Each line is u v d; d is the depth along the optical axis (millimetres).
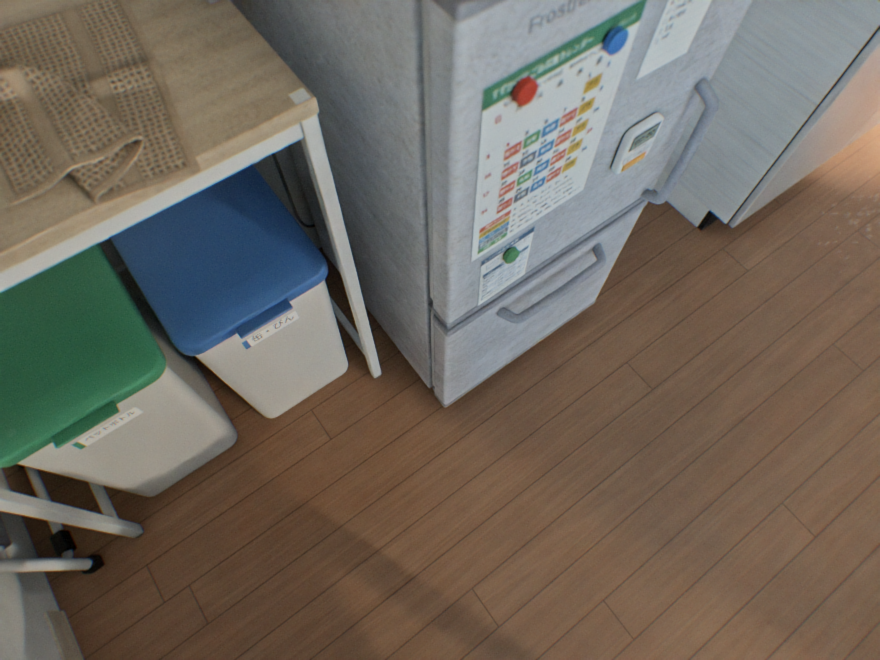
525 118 603
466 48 471
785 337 1463
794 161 1336
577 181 808
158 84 642
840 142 1512
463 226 703
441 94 526
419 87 563
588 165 790
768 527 1266
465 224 702
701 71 788
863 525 1269
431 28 479
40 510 936
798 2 1083
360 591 1210
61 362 899
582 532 1261
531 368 1426
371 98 669
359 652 1162
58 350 907
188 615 1191
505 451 1337
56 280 961
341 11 606
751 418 1372
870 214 1626
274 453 1334
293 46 798
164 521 1270
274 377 1195
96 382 886
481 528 1264
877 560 1239
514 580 1219
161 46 671
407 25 509
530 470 1318
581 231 981
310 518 1272
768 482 1308
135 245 994
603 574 1225
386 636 1174
